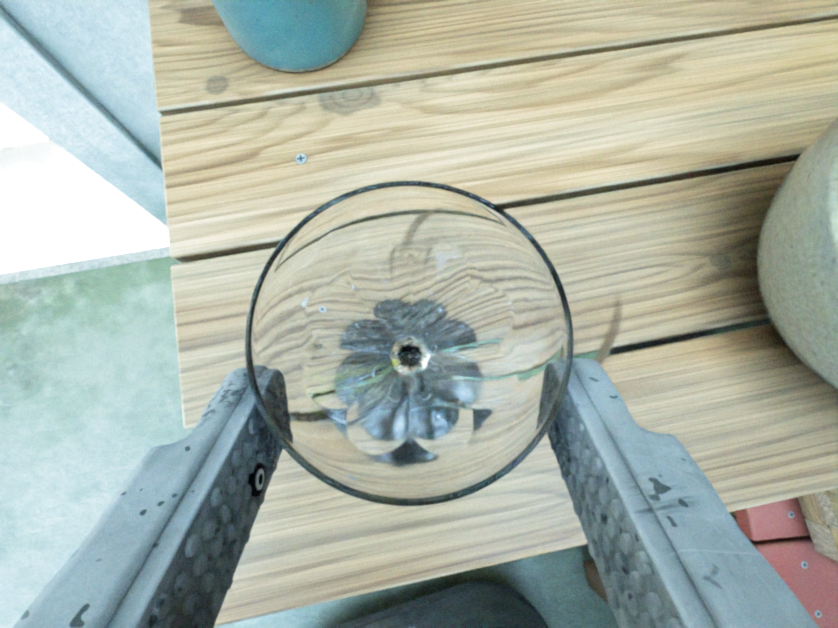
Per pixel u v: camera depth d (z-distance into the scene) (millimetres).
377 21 242
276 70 233
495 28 243
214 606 67
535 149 229
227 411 84
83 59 465
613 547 68
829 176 152
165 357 928
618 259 218
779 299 178
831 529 442
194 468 71
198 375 200
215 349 203
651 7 249
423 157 226
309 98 231
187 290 208
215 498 69
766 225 187
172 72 231
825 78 243
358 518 190
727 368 208
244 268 211
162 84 230
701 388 206
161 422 901
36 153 1010
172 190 218
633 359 208
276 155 224
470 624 660
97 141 570
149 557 58
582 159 228
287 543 187
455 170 225
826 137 165
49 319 937
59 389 908
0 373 911
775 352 211
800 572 470
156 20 237
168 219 215
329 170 223
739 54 245
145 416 903
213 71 232
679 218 223
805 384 208
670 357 208
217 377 200
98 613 51
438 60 238
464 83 235
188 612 60
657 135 233
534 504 193
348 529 189
